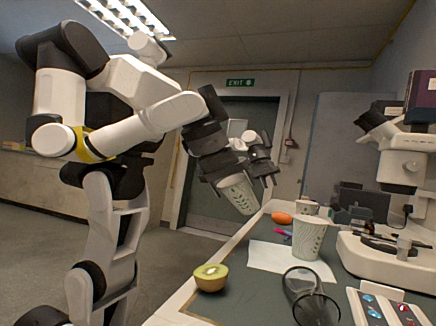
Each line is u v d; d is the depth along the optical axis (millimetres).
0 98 3459
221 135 483
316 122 1629
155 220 2814
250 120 2795
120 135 452
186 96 426
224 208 2845
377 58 2151
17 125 3718
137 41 653
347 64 2315
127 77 577
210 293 352
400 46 1572
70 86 478
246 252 531
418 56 1253
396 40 1681
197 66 2876
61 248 2001
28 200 2929
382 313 337
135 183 697
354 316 322
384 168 516
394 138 489
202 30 2066
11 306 1249
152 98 639
